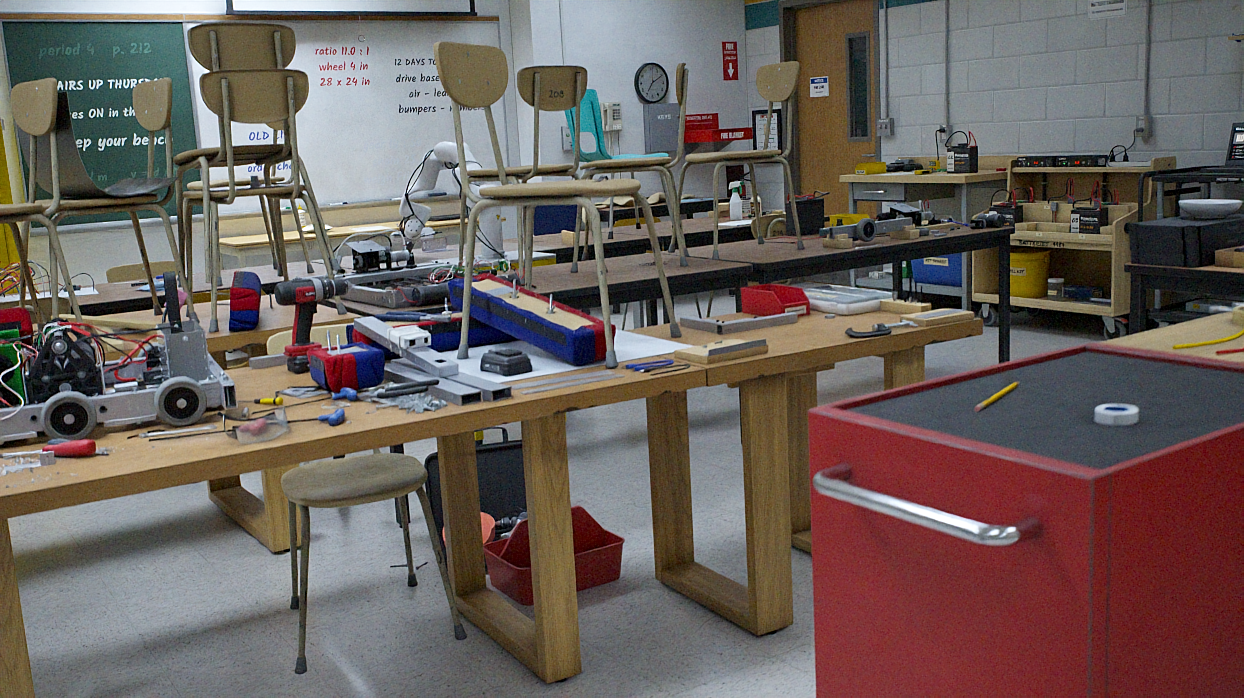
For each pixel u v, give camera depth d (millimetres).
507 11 8524
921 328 3065
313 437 2276
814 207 5644
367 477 3108
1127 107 6741
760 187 9495
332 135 7896
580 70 4411
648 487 4287
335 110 7888
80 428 2338
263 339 3624
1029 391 1583
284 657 3028
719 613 3110
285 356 3057
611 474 4474
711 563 3512
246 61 3669
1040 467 1227
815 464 1520
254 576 3614
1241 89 6191
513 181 4348
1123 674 1249
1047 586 1242
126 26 7110
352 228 7758
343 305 3869
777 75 5077
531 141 8546
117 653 3110
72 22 6944
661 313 8263
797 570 3420
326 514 4182
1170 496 1259
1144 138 6682
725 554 3578
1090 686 1218
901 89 8119
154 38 7206
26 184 6909
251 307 3609
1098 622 1211
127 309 4636
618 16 8703
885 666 1466
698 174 9283
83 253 7137
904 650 1434
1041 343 6485
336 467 3221
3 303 4316
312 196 3838
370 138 8047
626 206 8438
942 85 7820
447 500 3182
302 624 2932
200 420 2474
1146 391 1547
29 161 3778
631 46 8796
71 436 2329
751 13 9284
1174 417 1414
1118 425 1393
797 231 5017
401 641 3086
